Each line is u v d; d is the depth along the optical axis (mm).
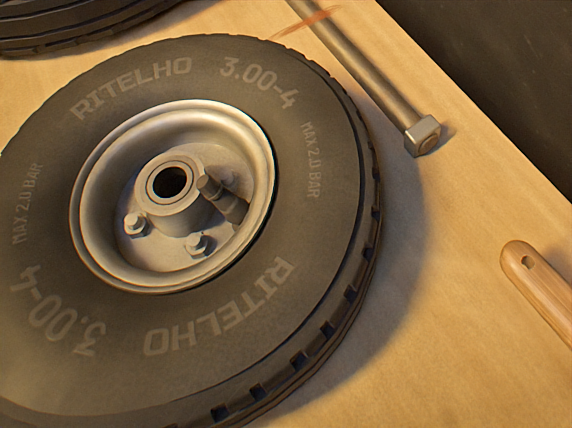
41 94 445
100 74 365
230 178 339
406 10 683
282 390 262
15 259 278
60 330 255
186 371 244
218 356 249
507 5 501
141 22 503
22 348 251
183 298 274
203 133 361
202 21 504
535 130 550
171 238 323
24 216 295
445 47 637
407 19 691
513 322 329
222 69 370
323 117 343
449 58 640
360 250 293
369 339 323
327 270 280
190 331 257
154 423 236
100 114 347
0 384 245
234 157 361
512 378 307
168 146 363
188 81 366
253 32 495
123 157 340
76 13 437
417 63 471
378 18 509
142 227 320
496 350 318
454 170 401
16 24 424
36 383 243
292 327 261
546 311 284
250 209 314
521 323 329
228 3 521
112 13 458
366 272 297
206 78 367
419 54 478
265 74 366
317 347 266
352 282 283
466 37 587
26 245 284
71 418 238
